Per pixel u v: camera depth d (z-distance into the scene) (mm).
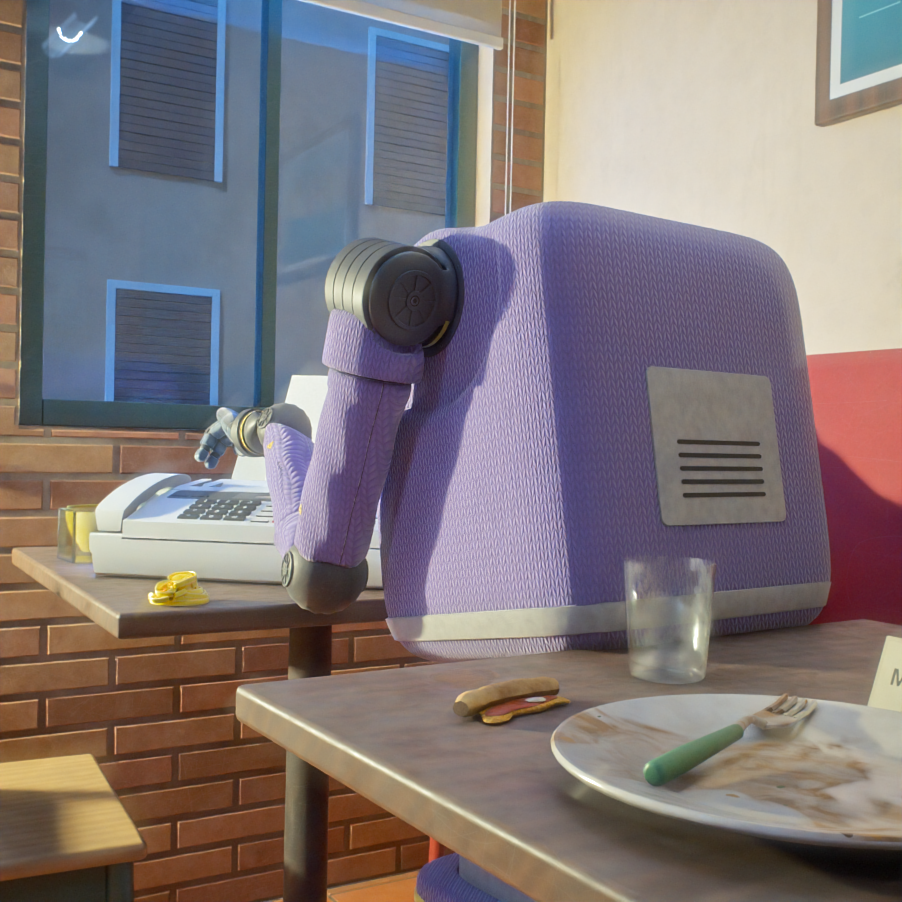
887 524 1747
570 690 838
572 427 1007
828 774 606
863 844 467
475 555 1079
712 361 1121
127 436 2078
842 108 1802
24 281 2033
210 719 2173
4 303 1960
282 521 1271
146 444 2099
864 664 968
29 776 1530
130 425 2140
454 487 1108
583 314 1026
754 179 2001
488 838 544
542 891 506
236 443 1472
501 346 1051
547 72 2563
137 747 2099
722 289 1150
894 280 1742
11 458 1971
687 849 511
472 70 2530
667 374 1073
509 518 1038
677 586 1043
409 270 1085
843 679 902
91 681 2052
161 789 2127
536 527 1011
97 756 2061
